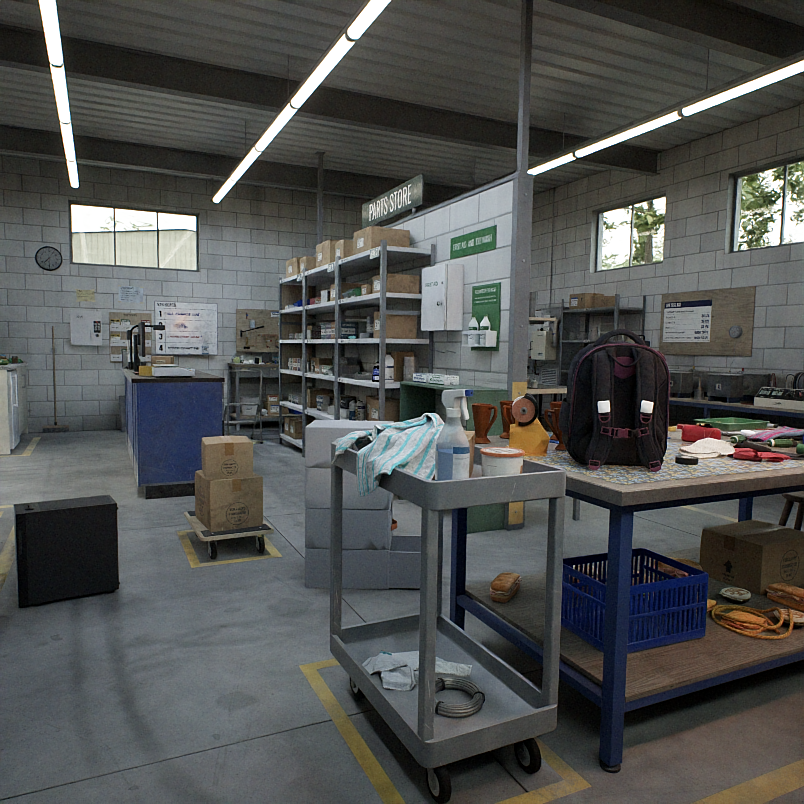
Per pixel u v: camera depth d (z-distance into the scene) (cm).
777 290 607.5
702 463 204.7
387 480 172.0
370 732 194.1
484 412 239.7
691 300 693.4
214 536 344.0
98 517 293.2
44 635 254.9
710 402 595.5
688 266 698.2
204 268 893.5
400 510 459.0
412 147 729.1
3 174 785.5
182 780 171.5
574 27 451.3
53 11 353.2
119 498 481.7
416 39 472.5
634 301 769.5
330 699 211.8
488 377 429.4
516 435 216.5
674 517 451.3
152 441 478.2
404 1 420.8
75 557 289.3
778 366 608.3
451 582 255.0
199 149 747.1
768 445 244.5
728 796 168.5
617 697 175.7
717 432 245.3
